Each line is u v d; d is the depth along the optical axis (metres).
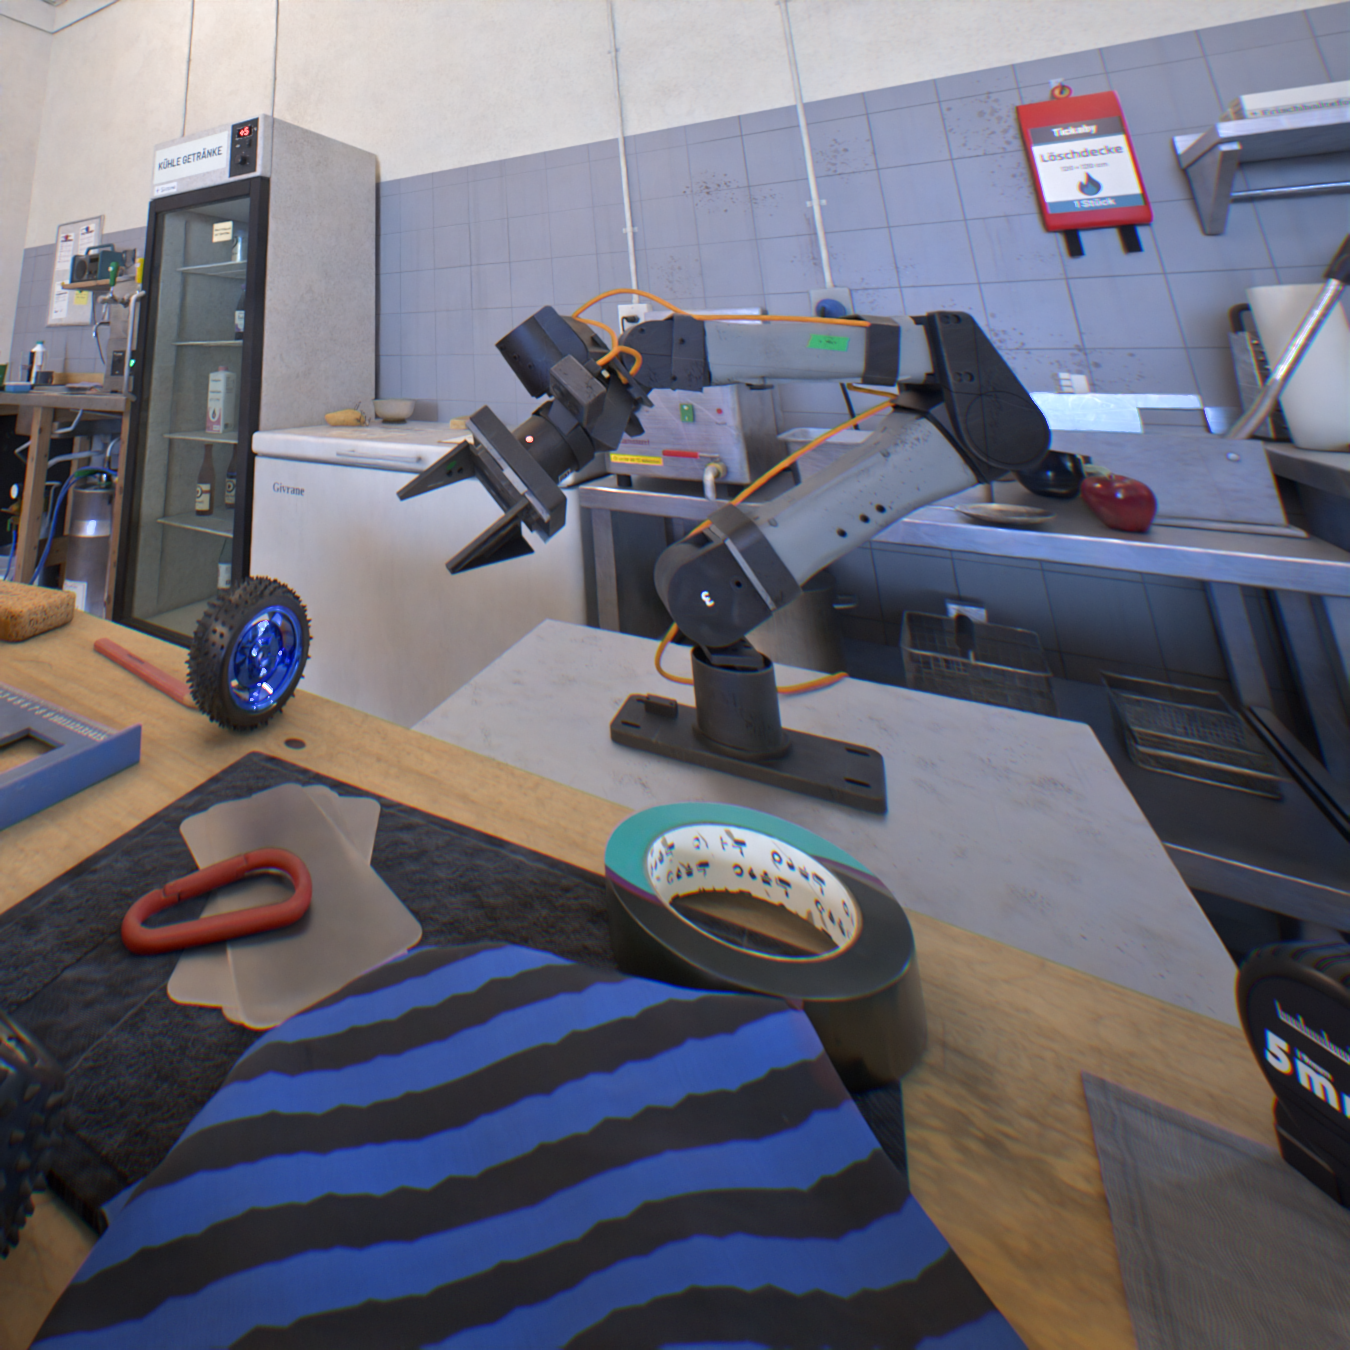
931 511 1.164
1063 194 1.575
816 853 0.311
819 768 0.518
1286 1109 0.216
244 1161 0.202
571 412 0.588
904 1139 0.221
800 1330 0.171
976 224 1.694
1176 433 1.153
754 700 0.541
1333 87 1.244
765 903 0.323
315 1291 0.178
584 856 0.354
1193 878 0.881
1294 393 1.149
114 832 0.373
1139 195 1.504
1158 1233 0.199
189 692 0.517
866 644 1.550
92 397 2.560
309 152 2.495
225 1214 0.191
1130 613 1.423
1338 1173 0.205
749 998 0.239
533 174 2.426
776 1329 0.170
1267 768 1.036
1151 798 1.002
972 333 0.568
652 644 0.772
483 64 2.647
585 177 2.311
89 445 3.571
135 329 2.848
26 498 2.748
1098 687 1.343
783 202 1.950
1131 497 1.013
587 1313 0.172
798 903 0.310
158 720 0.490
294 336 2.293
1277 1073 0.218
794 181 1.945
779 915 0.316
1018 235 1.644
